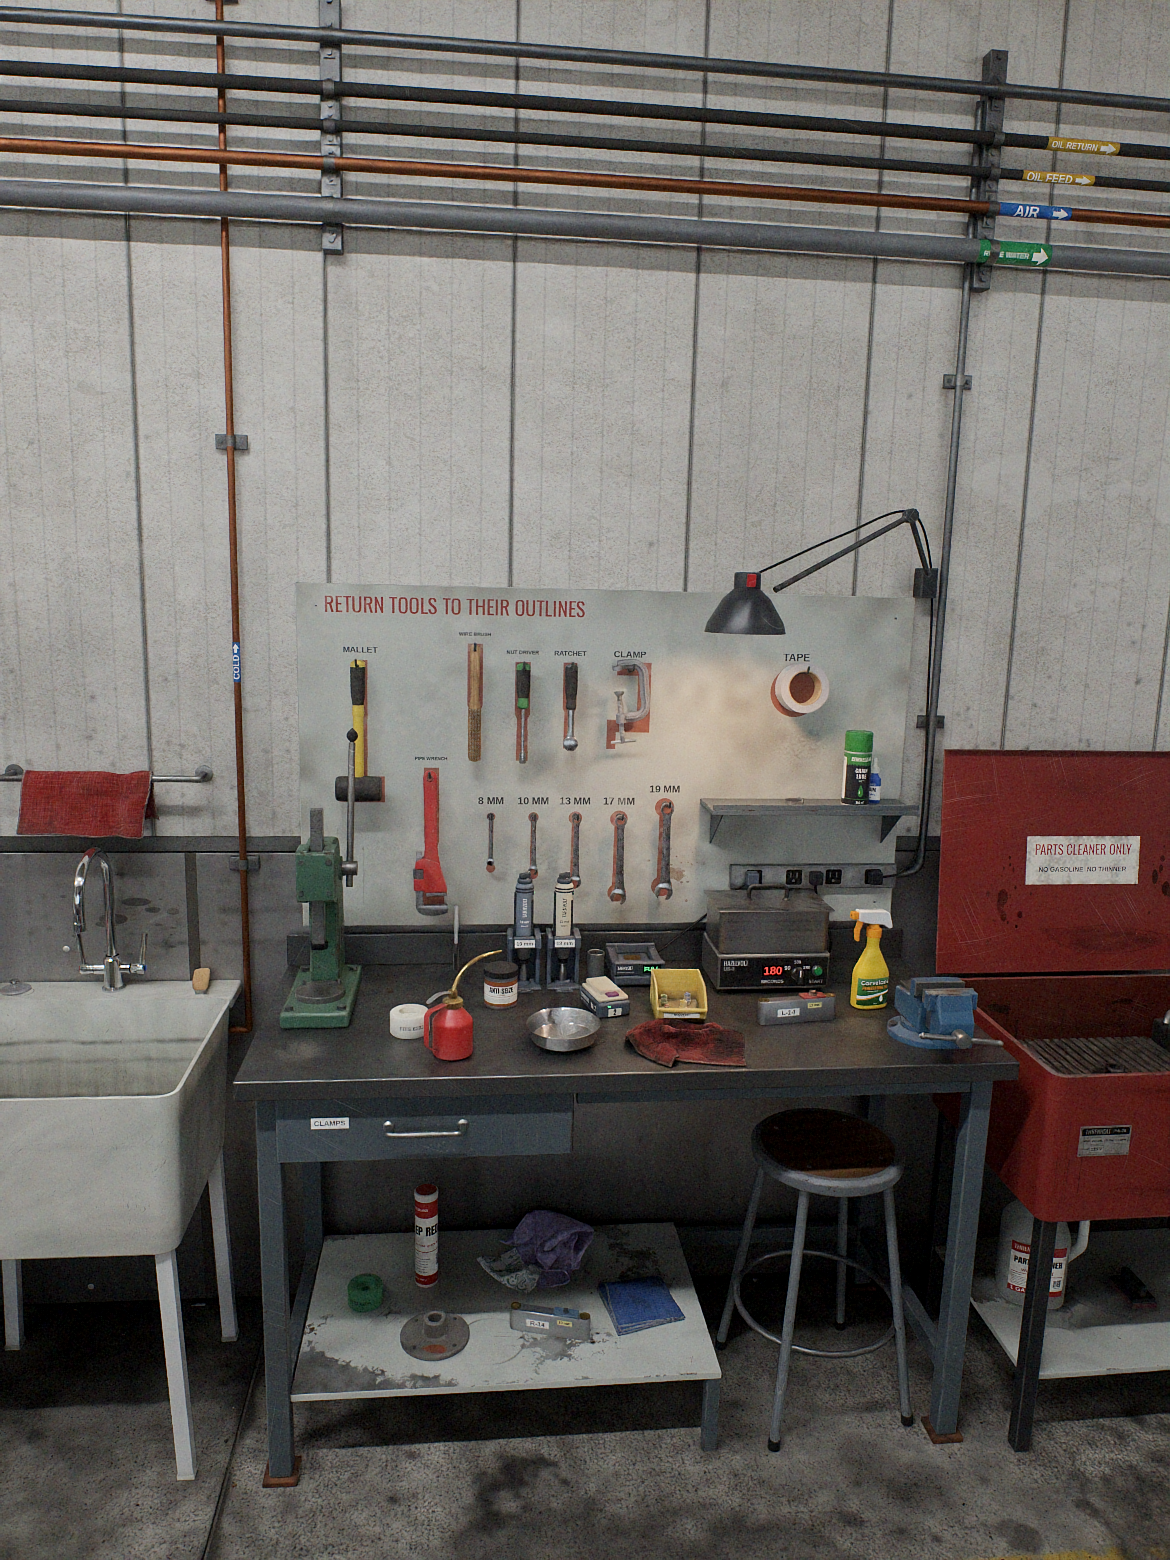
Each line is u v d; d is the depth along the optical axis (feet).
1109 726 8.813
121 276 7.427
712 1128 9.078
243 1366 8.118
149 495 7.703
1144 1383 8.154
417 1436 7.497
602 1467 7.272
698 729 8.333
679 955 8.679
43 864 8.089
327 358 7.668
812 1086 6.821
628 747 8.299
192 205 7.131
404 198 7.532
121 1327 8.497
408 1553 6.577
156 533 7.755
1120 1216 7.127
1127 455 8.422
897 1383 8.115
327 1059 6.742
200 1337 8.415
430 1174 8.878
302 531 7.861
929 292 8.035
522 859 8.368
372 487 7.859
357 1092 6.498
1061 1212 7.071
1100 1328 7.881
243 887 8.172
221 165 7.270
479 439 7.879
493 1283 8.186
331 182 7.324
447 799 8.220
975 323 8.112
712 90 7.620
